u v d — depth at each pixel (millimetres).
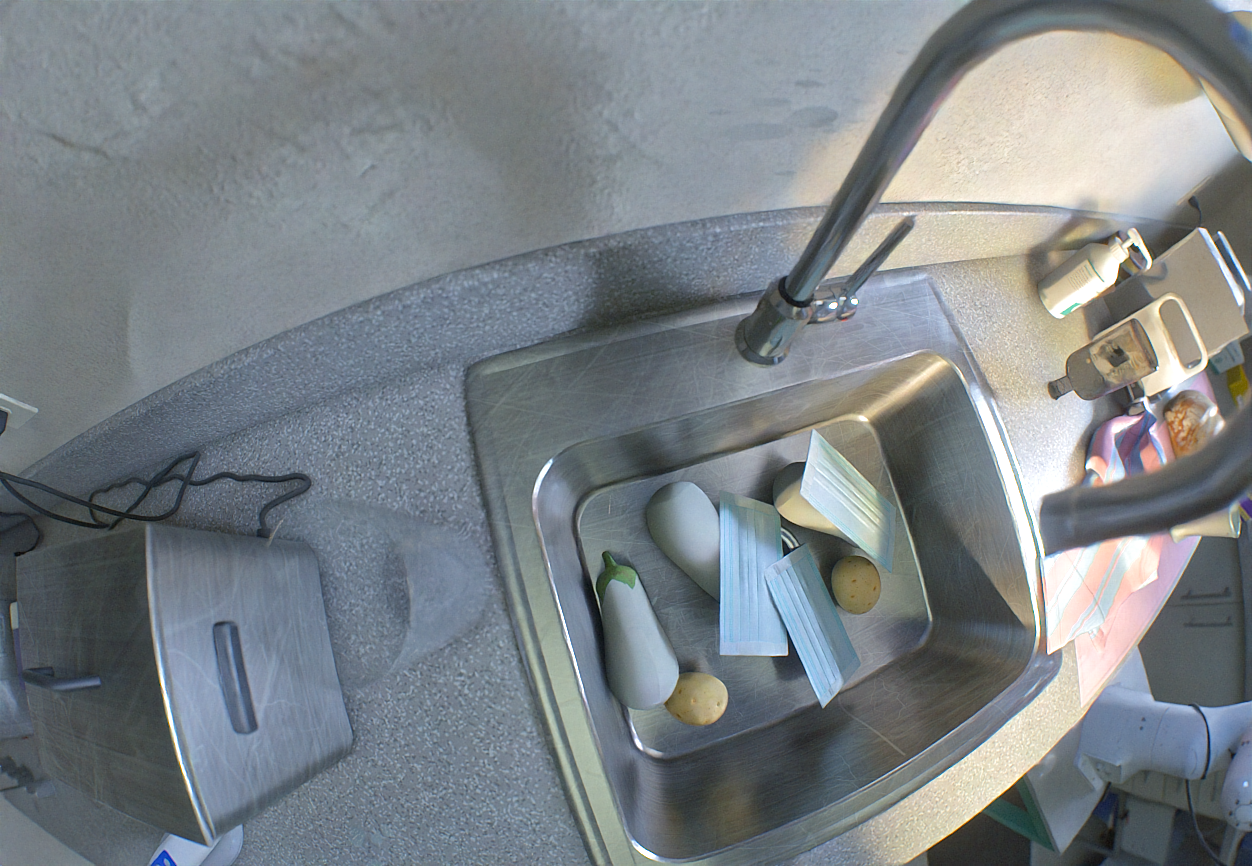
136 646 116
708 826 263
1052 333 390
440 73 142
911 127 134
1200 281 232
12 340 107
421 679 274
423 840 225
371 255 232
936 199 313
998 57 154
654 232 281
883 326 375
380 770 245
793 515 435
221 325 224
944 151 249
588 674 311
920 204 308
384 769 245
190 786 97
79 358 164
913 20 140
